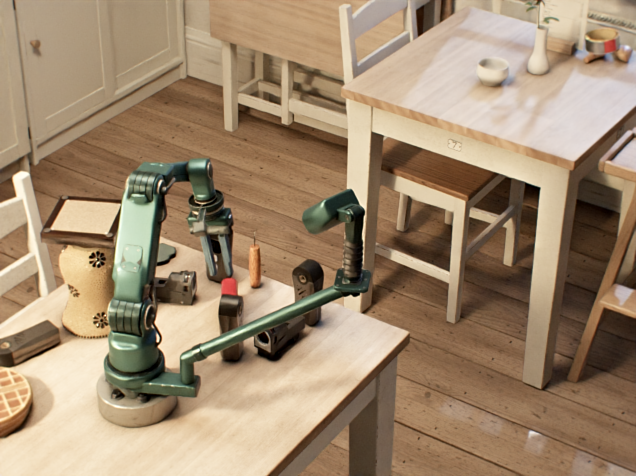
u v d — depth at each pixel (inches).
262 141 196.11
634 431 143.59
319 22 178.24
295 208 180.64
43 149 190.56
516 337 157.46
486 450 140.74
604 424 144.47
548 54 152.62
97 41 192.65
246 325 94.26
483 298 163.72
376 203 153.37
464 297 163.84
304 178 187.34
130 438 97.17
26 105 184.43
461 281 156.50
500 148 137.67
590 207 181.91
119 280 94.78
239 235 174.89
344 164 190.77
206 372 103.65
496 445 141.41
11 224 116.55
